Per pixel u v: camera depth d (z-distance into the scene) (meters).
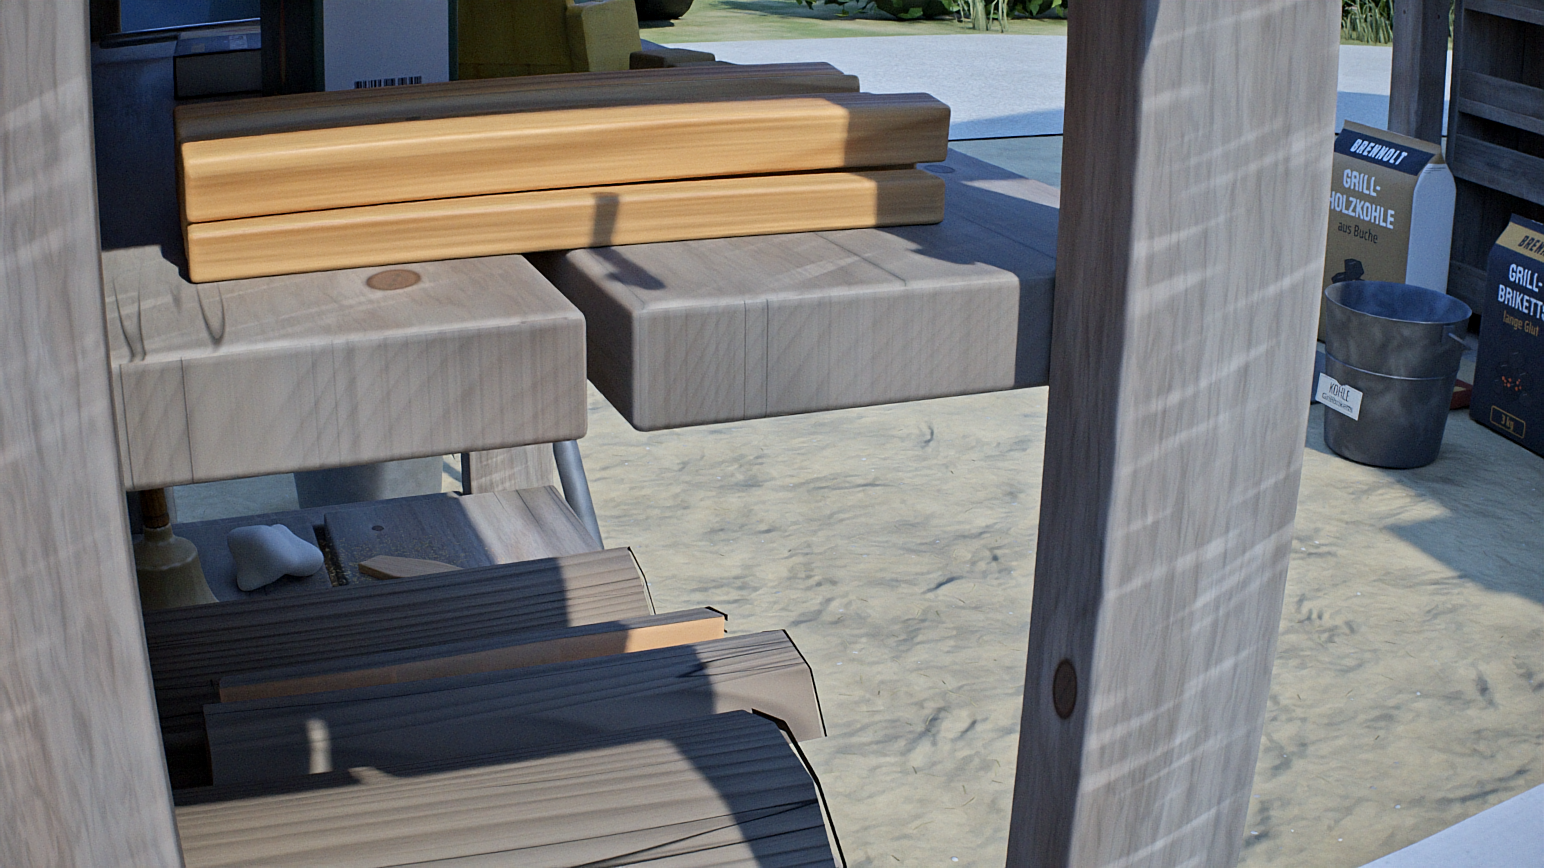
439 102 0.460
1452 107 3.232
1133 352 0.379
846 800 1.665
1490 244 3.367
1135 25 0.357
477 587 0.908
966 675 1.916
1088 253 0.388
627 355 0.379
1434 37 3.158
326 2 0.520
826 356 0.392
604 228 0.421
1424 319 2.662
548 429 0.372
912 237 0.439
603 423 2.722
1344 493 2.462
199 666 0.834
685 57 0.659
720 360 0.382
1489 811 1.397
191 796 0.557
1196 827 0.437
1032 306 0.408
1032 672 0.435
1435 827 1.575
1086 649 0.408
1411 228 2.967
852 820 1.629
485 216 0.410
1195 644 0.414
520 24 0.706
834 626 2.040
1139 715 0.415
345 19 0.524
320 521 1.129
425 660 0.784
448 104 0.461
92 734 0.317
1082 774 0.416
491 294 0.381
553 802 0.562
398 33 0.533
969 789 1.684
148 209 0.475
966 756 1.746
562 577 0.923
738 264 0.409
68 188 0.284
